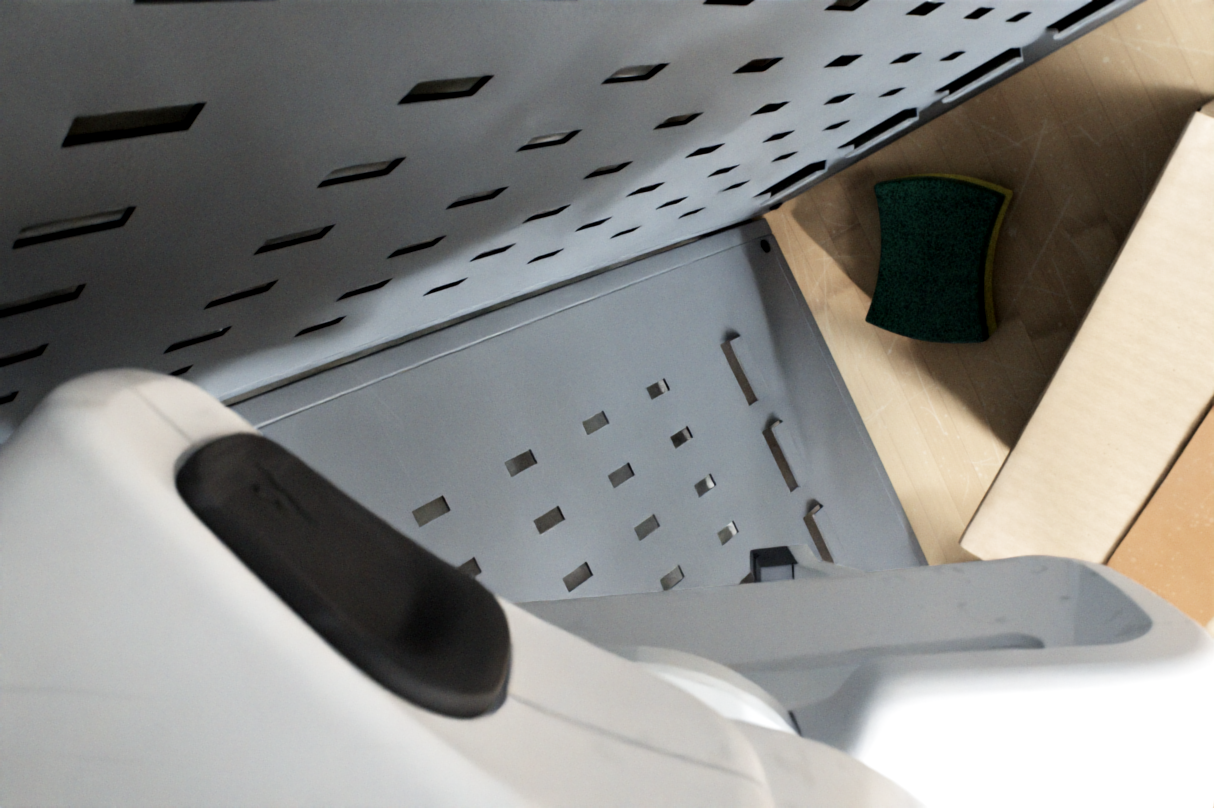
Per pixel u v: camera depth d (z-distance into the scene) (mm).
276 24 97
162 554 62
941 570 185
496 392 383
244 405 305
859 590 179
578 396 415
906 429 567
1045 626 155
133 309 165
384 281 252
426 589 80
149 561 62
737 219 530
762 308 541
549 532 380
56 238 120
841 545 511
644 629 171
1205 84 413
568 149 207
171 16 86
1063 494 401
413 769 58
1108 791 122
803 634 163
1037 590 170
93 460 64
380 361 348
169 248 145
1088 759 121
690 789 68
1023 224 486
